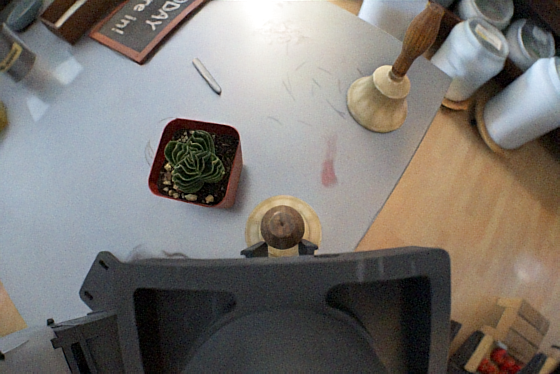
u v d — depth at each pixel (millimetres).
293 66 320
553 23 626
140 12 347
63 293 256
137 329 63
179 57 327
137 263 67
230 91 313
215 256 269
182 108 308
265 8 346
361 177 287
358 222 276
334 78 316
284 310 61
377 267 65
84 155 297
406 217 1166
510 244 1118
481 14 894
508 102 958
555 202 1163
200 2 343
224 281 65
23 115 317
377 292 76
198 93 313
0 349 71
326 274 65
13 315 1024
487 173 1211
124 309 64
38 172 293
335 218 277
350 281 64
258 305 64
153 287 65
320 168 289
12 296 250
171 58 327
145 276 66
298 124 301
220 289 65
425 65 323
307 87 313
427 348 61
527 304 847
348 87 313
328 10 345
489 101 1136
